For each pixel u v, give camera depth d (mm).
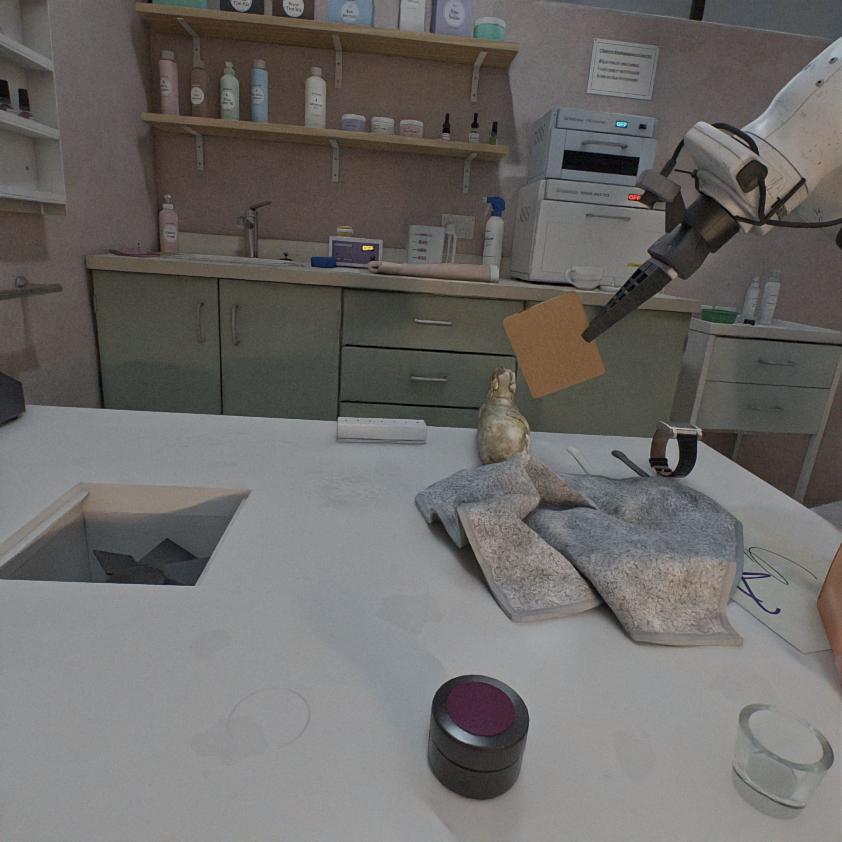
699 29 1802
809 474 1825
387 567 399
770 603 390
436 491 510
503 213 1933
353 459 592
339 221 1906
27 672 279
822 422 1771
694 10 1892
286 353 1532
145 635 312
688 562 359
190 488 499
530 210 1724
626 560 363
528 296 1509
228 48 1732
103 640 306
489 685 255
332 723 265
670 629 343
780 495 587
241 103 1780
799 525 518
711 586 358
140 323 1482
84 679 278
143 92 1694
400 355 1554
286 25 1579
